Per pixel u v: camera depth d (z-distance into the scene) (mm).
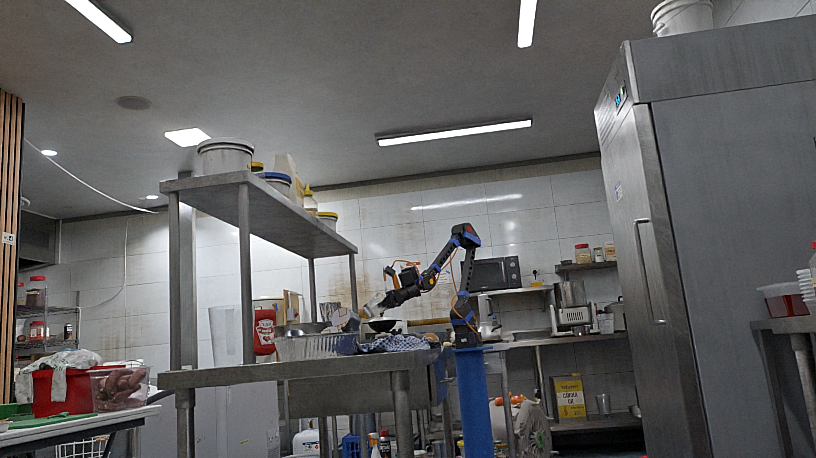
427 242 5524
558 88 3986
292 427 5394
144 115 3841
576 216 5368
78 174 4832
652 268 2130
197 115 3911
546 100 4168
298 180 2080
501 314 5307
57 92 3435
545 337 4646
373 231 5619
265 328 1848
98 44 2979
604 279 5232
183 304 4784
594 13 3096
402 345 1666
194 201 1561
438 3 2883
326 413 1979
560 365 5155
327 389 1993
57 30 2830
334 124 4264
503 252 5405
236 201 1596
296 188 2045
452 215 5535
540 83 3884
